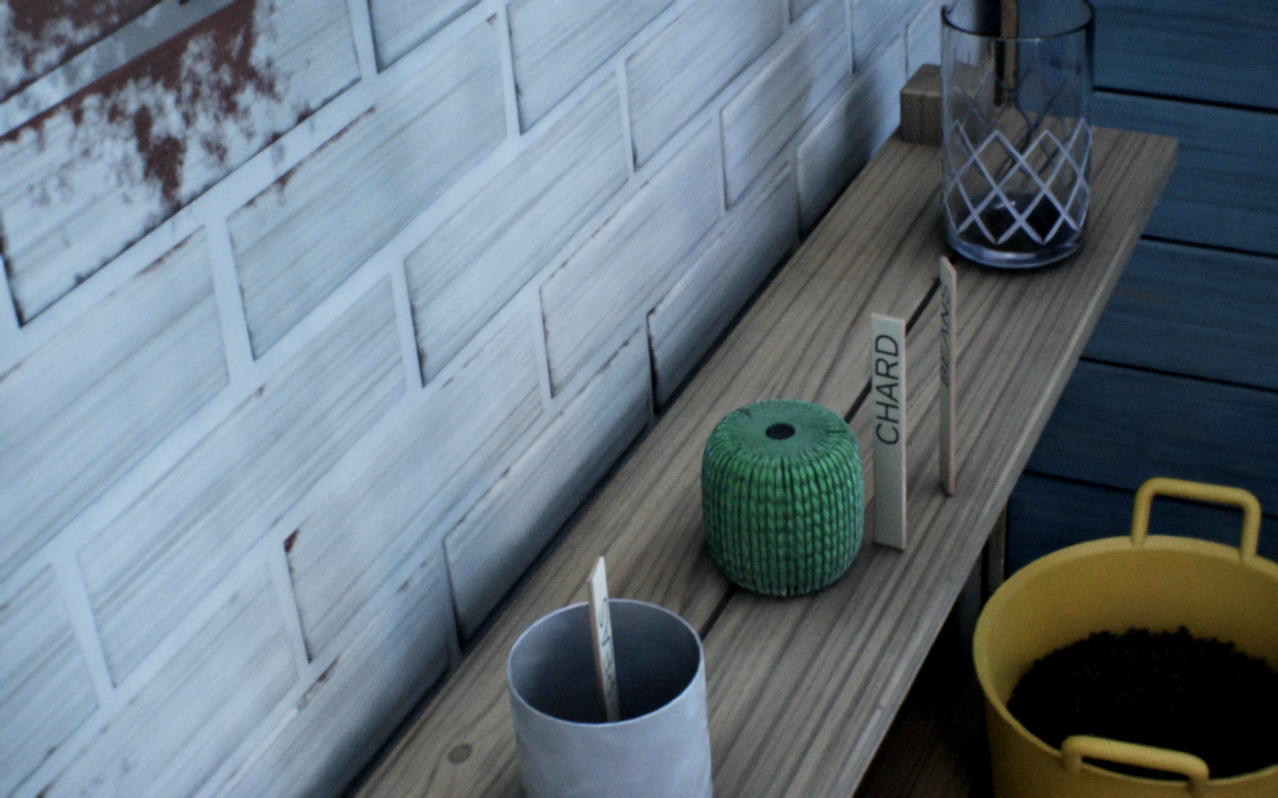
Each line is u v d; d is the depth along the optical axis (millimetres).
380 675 883
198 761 764
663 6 1043
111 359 677
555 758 727
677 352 1135
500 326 941
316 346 797
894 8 1400
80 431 667
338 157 788
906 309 1126
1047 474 1731
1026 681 1380
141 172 675
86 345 663
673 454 1017
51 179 633
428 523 904
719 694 851
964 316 1117
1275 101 1469
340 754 861
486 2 878
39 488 651
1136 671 1372
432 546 914
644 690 796
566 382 1010
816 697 845
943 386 944
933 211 1230
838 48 1307
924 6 1472
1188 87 1496
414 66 832
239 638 778
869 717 832
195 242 711
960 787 1411
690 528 959
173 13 680
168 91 682
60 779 686
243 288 744
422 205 854
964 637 1518
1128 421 1667
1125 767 1289
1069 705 1362
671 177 1090
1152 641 1396
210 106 705
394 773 824
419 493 892
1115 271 1165
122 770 719
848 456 886
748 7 1153
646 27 1035
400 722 907
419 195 851
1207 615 1392
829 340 1103
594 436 1050
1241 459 1635
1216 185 1524
